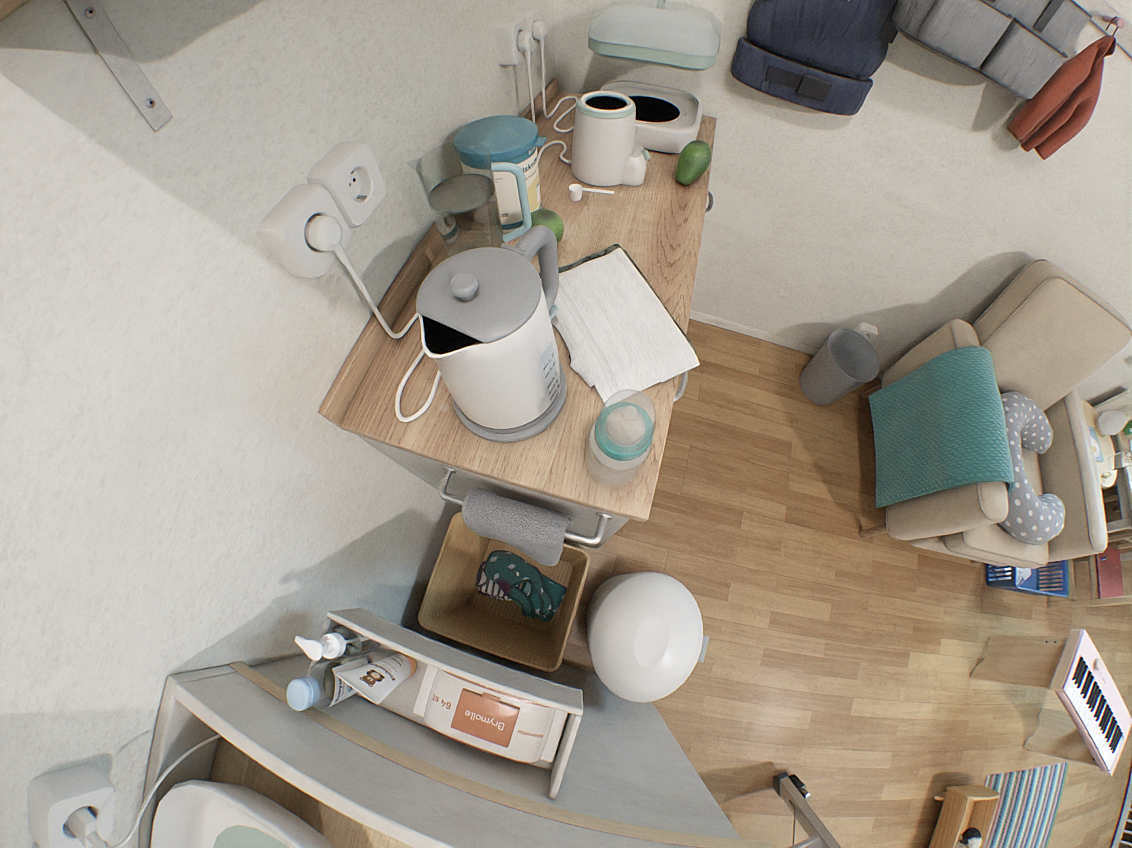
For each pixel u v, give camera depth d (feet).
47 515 0.511
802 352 5.172
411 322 1.811
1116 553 2.895
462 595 3.683
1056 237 2.130
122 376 0.682
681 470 4.516
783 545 4.152
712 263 4.339
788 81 2.120
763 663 3.652
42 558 0.493
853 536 4.160
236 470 1.144
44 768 0.363
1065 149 1.517
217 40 0.571
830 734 3.279
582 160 2.115
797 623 3.802
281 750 0.850
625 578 2.745
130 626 0.747
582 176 2.221
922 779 2.902
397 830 0.750
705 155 2.093
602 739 1.870
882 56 1.710
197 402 0.938
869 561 4.032
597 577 4.059
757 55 2.045
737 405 4.840
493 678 1.384
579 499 1.509
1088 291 2.060
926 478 3.041
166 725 0.792
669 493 4.411
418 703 1.444
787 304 4.502
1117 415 2.622
